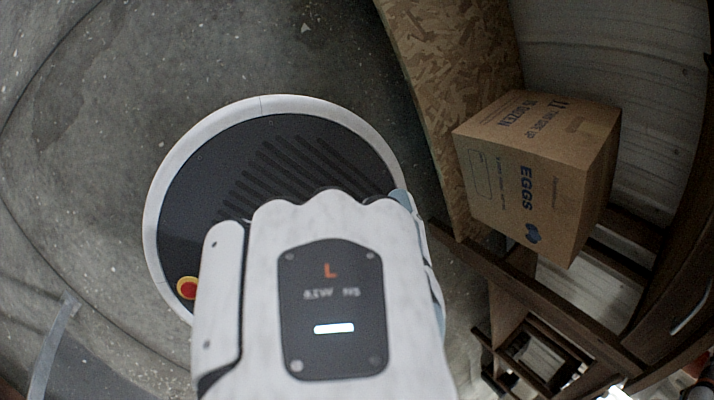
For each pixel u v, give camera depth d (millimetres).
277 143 358
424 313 62
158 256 319
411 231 88
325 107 371
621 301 808
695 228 188
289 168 383
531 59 639
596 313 1006
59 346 360
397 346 53
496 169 565
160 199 293
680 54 211
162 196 294
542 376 2069
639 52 318
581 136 407
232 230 75
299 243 74
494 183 604
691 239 194
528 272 1196
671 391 316
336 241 75
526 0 501
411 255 78
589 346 476
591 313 1040
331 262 68
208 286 60
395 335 55
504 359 1446
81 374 426
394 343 53
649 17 234
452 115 602
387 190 495
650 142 436
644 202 543
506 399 4637
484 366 2442
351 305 59
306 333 52
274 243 72
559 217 470
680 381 468
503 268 696
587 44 438
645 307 333
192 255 350
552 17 478
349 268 68
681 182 383
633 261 646
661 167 434
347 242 75
